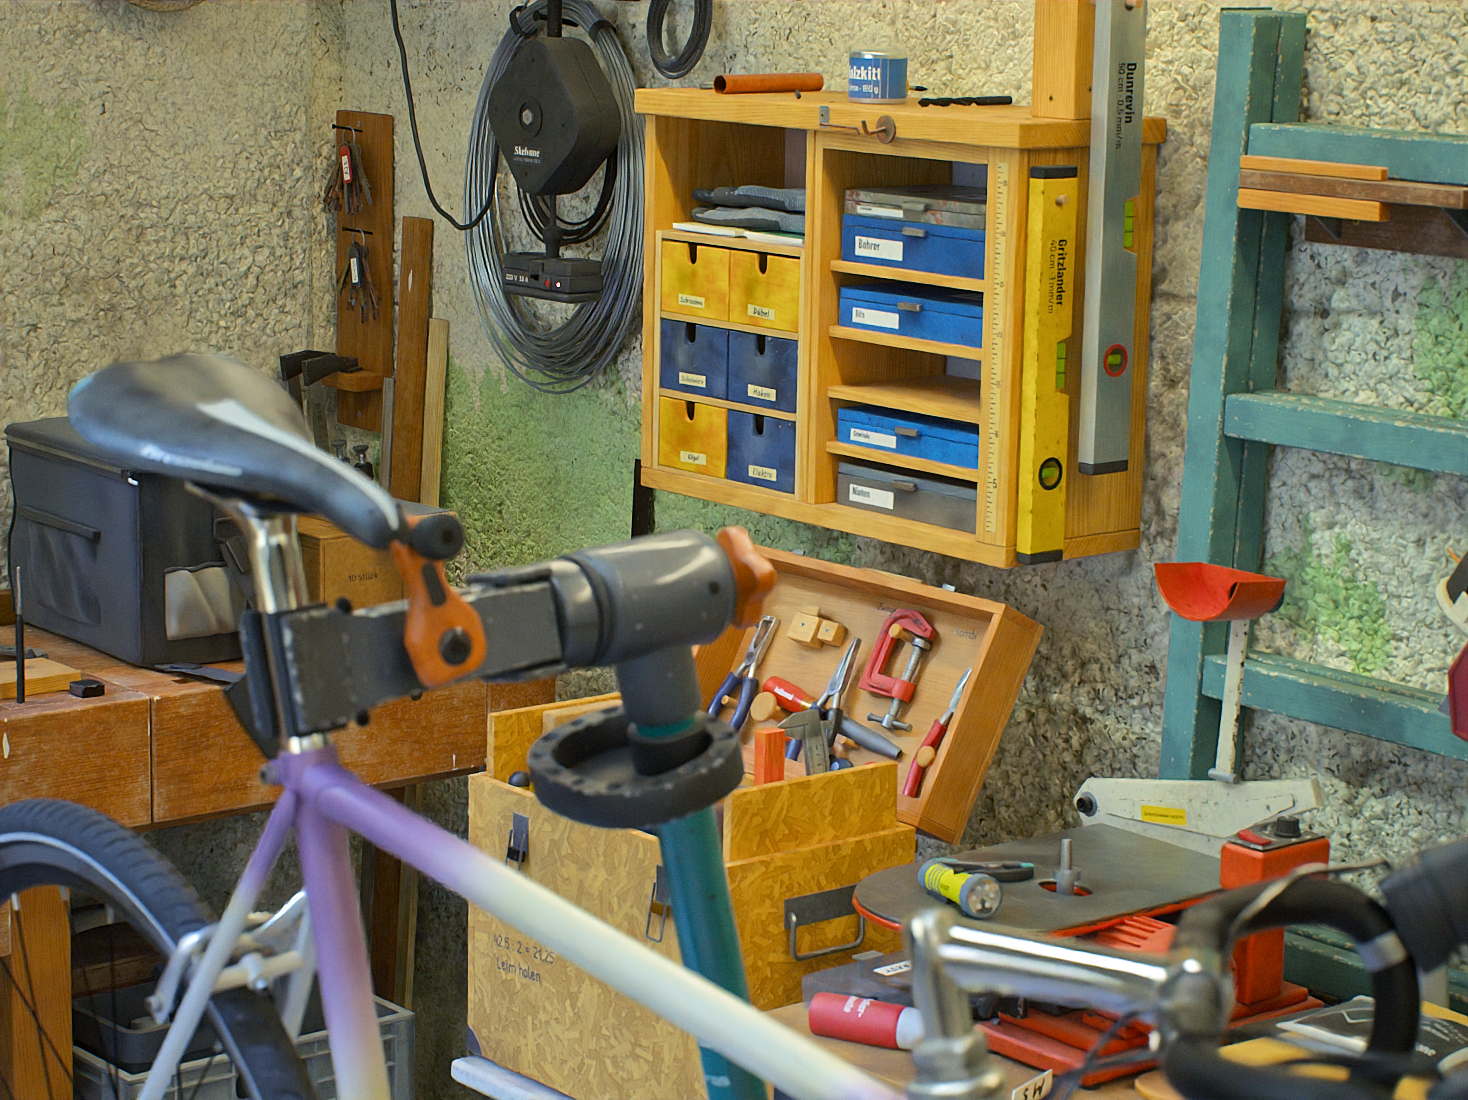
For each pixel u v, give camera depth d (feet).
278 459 6.074
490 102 13.633
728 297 12.333
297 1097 6.514
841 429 12.028
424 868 5.902
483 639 6.254
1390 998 5.408
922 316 11.642
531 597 6.443
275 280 15.229
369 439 15.449
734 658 12.449
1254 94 10.818
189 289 14.958
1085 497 11.533
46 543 13.630
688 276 12.492
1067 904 10.197
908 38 12.432
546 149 13.376
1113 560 11.868
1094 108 11.062
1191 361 11.504
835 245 11.948
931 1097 4.779
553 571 6.513
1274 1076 4.105
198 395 6.380
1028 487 11.268
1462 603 9.614
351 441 15.565
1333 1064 4.086
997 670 11.371
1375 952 5.401
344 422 15.466
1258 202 10.731
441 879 5.861
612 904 11.236
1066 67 11.163
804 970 11.022
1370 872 11.122
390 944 15.326
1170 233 11.509
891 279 12.140
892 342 11.732
